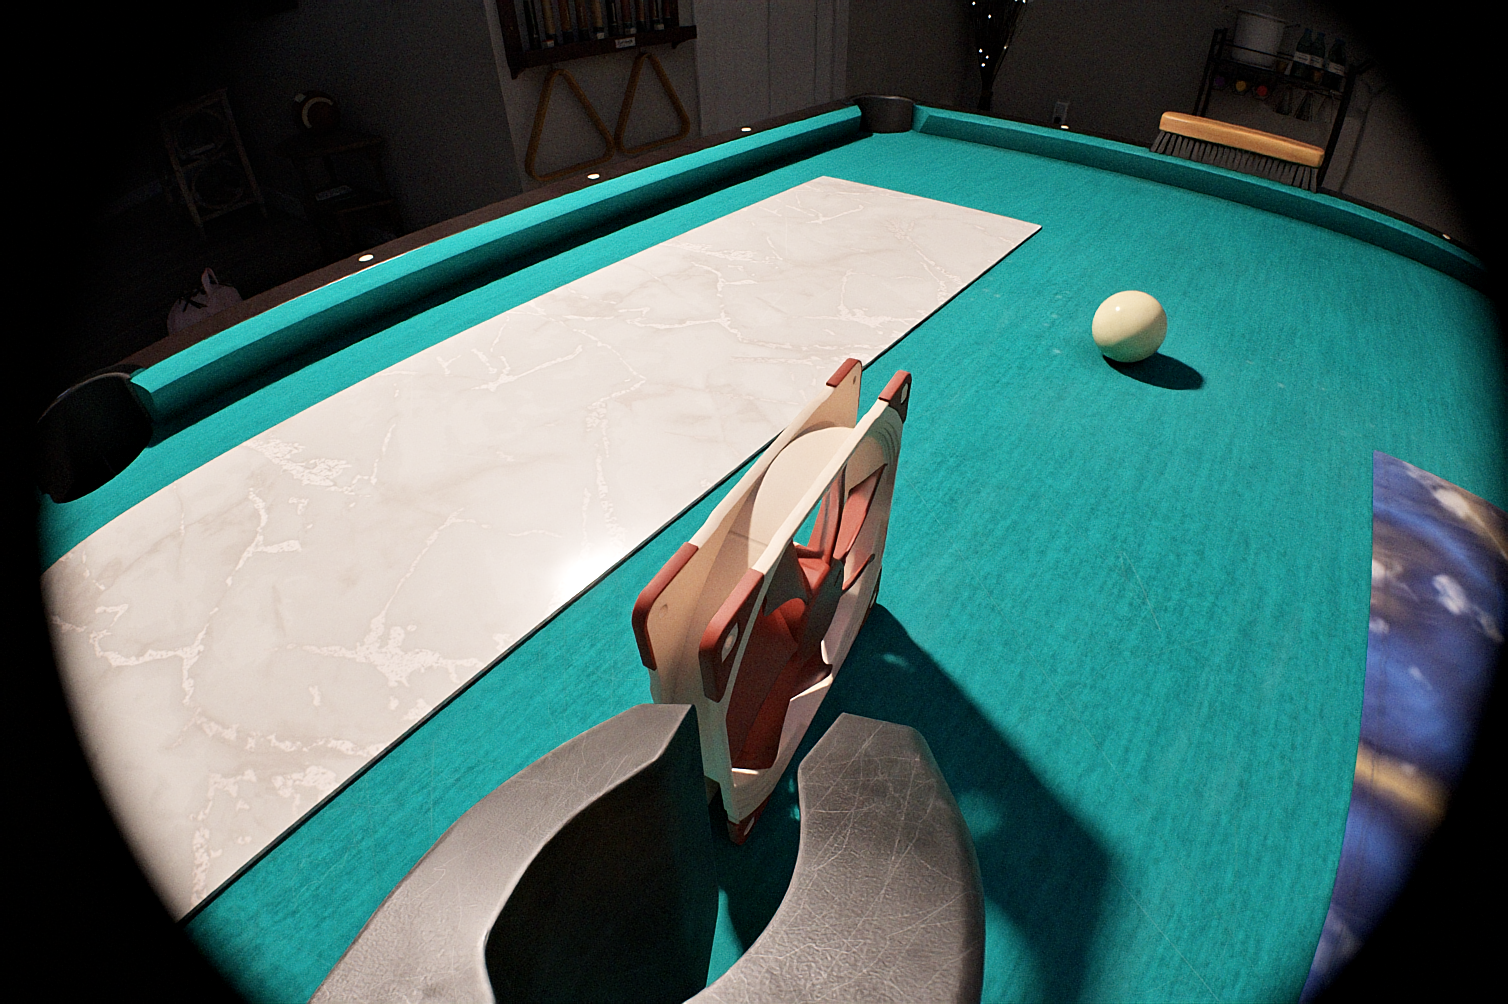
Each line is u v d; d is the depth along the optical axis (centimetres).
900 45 300.8
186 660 29.5
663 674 17.7
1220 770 25.8
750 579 16.2
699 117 222.4
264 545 35.7
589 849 9.5
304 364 52.0
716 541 18.0
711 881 14.5
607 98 190.6
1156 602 32.8
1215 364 50.8
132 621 31.2
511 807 9.4
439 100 183.1
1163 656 30.3
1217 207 82.4
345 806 24.9
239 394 48.8
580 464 41.1
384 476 40.3
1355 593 32.7
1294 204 79.2
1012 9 305.3
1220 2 266.5
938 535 36.6
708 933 13.9
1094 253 67.9
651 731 12.0
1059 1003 19.8
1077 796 25.4
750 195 81.8
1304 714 27.5
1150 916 21.8
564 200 69.4
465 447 42.5
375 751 26.5
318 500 38.7
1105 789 25.6
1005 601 33.0
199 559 34.8
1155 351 48.4
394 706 28.2
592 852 9.6
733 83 228.7
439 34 165.8
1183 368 50.2
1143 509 38.0
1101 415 45.3
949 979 6.3
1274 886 22.0
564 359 50.8
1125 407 46.0
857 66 281.6
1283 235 75.5
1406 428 44.5
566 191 72.0
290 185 303.3
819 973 6.5
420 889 7.6
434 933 7.0
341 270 57.1
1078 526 37.0
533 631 31.7
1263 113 283.3
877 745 11.4
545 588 33.5
